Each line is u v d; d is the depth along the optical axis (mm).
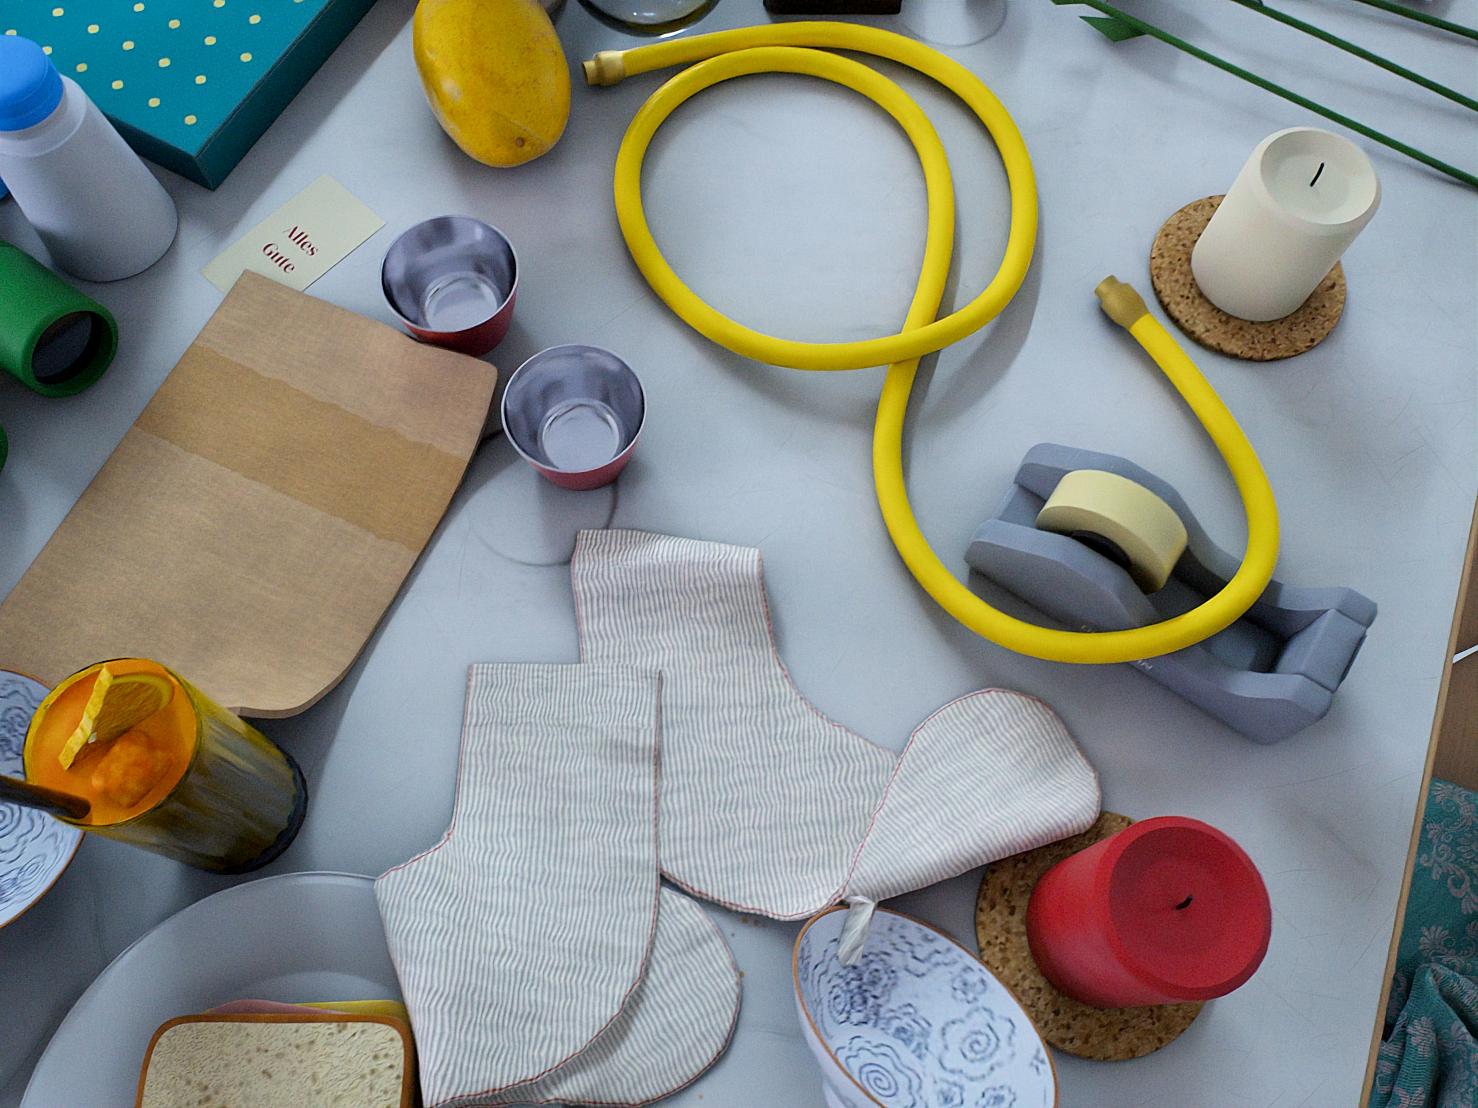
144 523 539
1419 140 638
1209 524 554
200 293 588
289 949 468
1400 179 629
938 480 560
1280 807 507
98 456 555
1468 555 552
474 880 471
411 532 541
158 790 388
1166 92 647
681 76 627
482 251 573
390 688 518
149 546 535
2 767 489
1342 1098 467
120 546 535
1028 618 536
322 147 621
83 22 613
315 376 567
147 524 539
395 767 506
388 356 561
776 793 502
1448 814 756
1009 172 615
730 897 485
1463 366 588
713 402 572
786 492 556
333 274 593
